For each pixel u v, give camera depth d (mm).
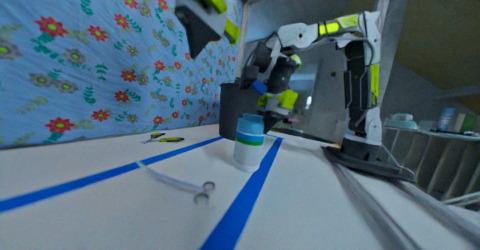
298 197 206
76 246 97
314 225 154
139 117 412
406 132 1589
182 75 543
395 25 992
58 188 150
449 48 1067
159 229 125
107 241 106
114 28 323
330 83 2048
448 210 176
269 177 259
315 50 2140
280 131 1393
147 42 393
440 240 141
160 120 499
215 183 216
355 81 331
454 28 946
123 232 116
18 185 140
